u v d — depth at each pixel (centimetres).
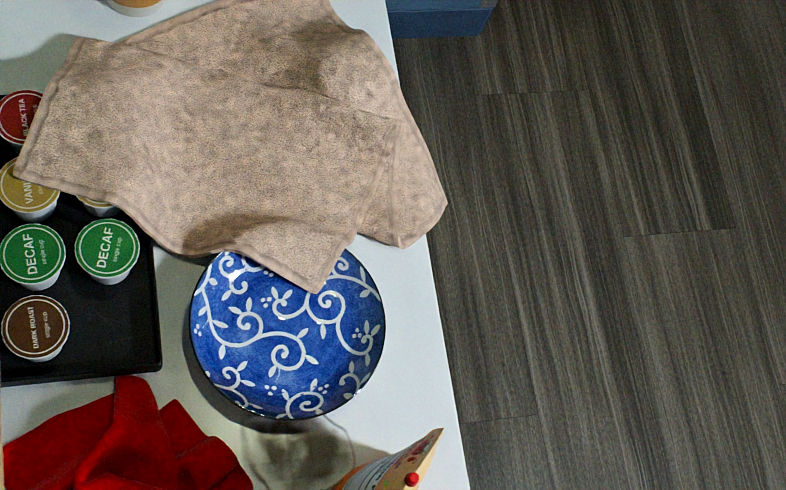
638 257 202.6
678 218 207.3
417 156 99.1
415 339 92.8
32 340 81.7
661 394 193.6
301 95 94.9
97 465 80.1
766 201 212.7
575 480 184.8
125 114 89.2
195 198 92.9
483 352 189.7
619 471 186.9
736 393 196.6
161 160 91.6
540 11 218.1
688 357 197.3
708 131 215.9
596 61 216.5
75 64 92.5
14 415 84.1
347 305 91.4
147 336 87.9
